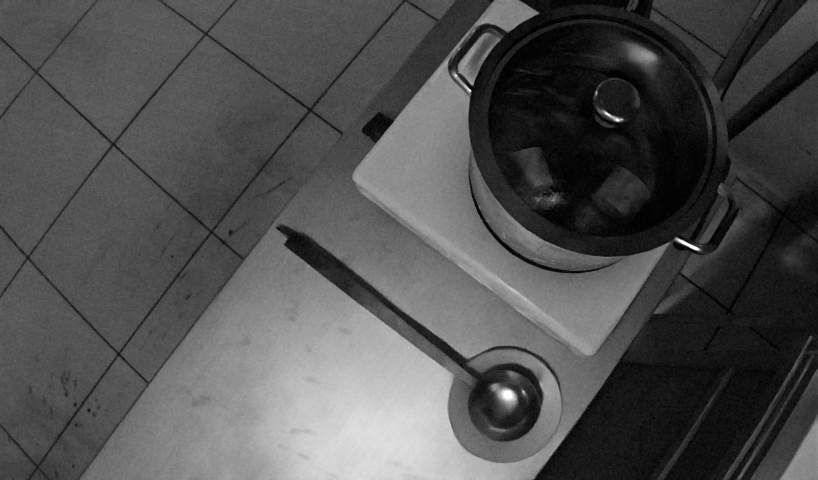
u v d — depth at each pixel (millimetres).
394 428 624
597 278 575
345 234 672
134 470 624
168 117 1585
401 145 614
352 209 677
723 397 693
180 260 1497
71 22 1676
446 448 616
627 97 416
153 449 629
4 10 1708
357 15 1620
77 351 1457
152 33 1648
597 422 1104
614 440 950
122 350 1454
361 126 698
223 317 658
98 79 1626
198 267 1491
